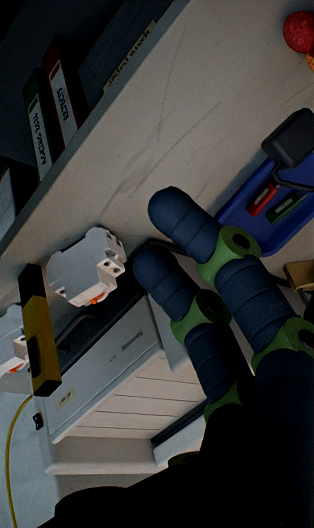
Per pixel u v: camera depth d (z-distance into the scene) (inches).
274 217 26.29
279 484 4.38
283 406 5.04
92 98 22.51
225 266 6.41
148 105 20.14
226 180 24.40
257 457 4.69
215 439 5.68
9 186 50.60
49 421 29.21
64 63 38.12
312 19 17.74
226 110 21.24
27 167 53.11
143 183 23.26
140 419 30.26
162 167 22.81
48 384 22.05
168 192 6.69
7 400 42.21
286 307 6.07
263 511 4.21
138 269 6.98
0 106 43.96
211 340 6.54
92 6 39.27
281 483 4.38
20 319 26.85
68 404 28.10
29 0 37.67
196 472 5.50
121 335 25.78
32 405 39.01
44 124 38.24
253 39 18.96
